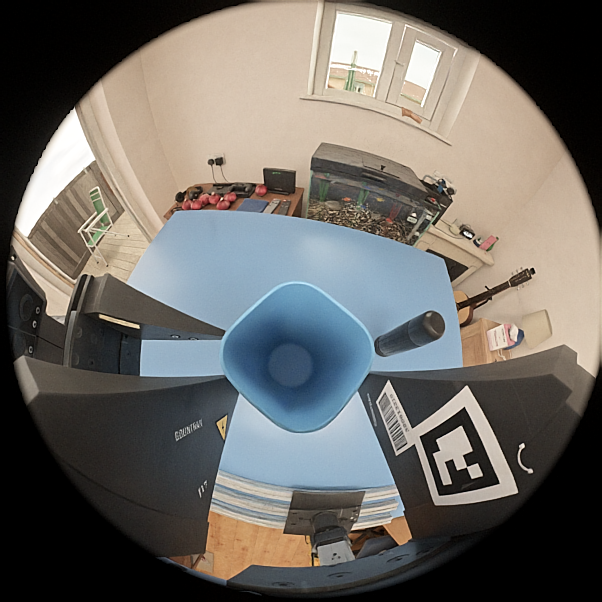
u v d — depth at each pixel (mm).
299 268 547
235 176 944
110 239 1659
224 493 214
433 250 974
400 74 271
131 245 1609
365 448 325
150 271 497
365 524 174
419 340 266
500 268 732
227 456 288
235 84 366
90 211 1174
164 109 384
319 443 331
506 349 516
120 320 59
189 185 1003
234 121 581
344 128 587
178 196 808
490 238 701
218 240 578
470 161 462
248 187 859
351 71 897
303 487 265
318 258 571
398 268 589
